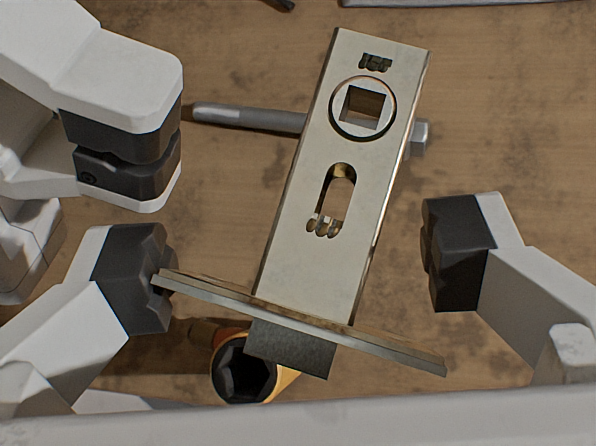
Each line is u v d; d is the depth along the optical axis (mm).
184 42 314
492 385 257
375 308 273
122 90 90
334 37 105
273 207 291
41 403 79
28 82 87
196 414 62
